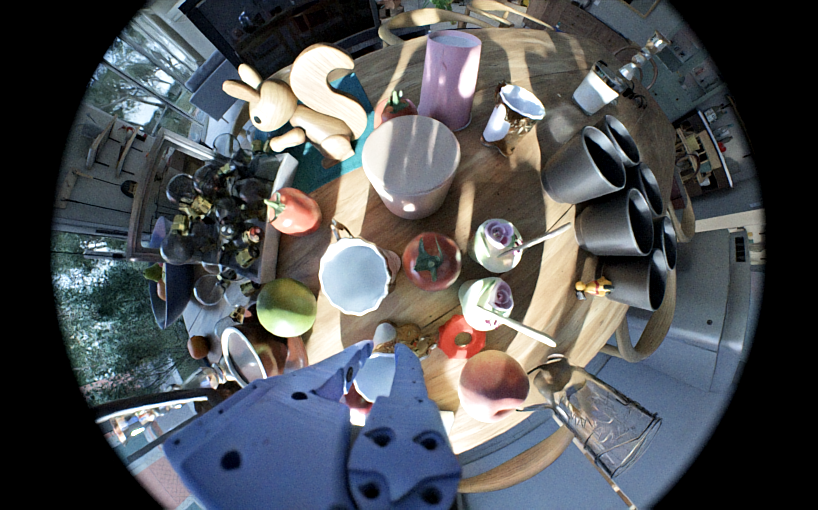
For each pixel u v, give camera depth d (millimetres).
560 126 186
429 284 111
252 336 125
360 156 201
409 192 104
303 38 531
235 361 121
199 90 652
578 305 160
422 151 105
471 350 156
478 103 199
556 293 166
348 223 194
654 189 84
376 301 111
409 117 109
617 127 97
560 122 187
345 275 150
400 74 216
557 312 163
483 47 217
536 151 185
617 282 116
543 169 177
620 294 111
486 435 149
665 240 84
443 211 187
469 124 196
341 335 182
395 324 170
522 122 126
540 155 184
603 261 150
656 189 81
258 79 73
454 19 353
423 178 103
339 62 82
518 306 169
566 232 172
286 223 131
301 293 148
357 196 197
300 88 92
